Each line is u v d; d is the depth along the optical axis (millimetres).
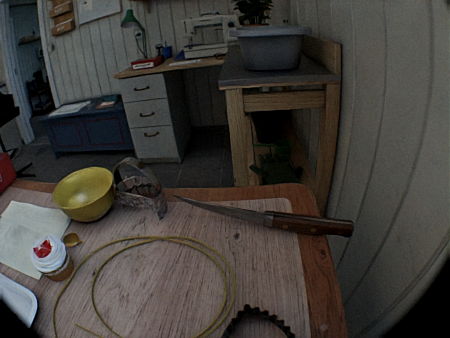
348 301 383
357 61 404
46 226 345
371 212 364
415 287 171
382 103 331
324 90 527
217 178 1678
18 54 3487
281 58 552
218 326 193
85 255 295
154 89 1664
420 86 215
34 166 2093
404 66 246
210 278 260
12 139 2504
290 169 734
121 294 237
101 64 2164
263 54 551
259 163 866
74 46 2103
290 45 532
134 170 1884
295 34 501
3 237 301
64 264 246
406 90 251
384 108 322
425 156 212
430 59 185
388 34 271
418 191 222
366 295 309
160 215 363
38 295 209
